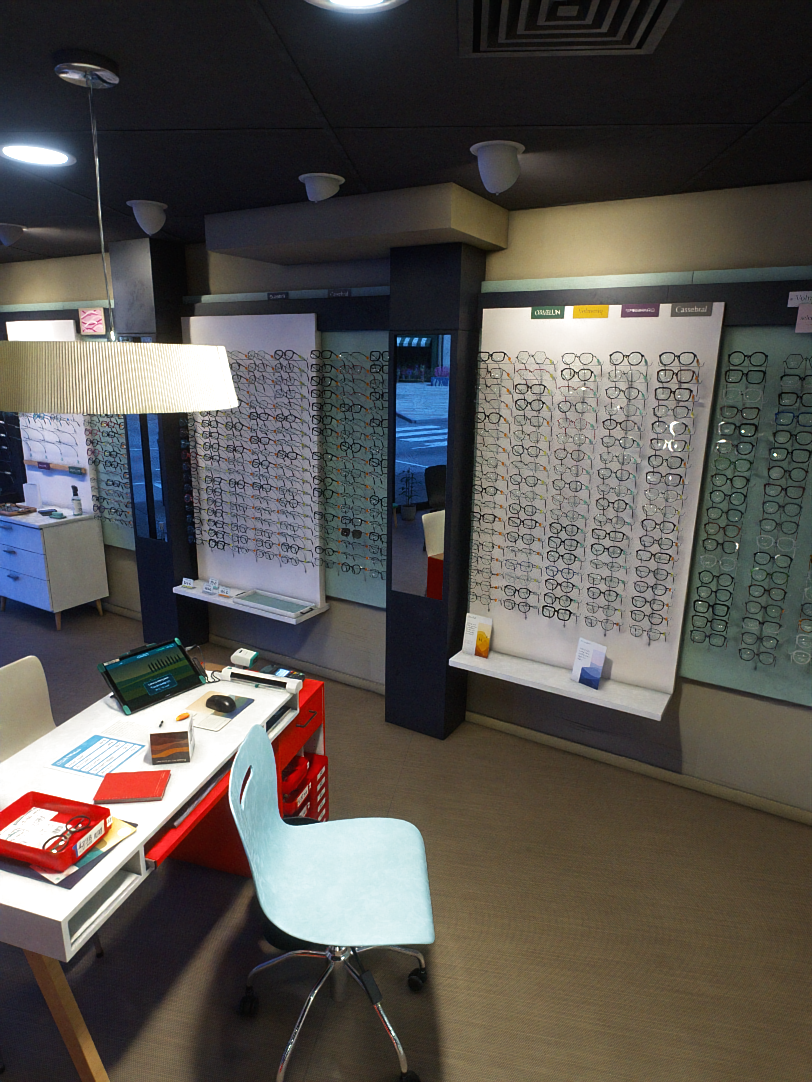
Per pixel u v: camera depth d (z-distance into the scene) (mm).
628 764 3217
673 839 2757
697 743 3036
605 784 3112
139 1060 1853
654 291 2655
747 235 2519
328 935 1637
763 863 2631
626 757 3222
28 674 2488
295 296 3576
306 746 2737
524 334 2933
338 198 2756
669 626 2886
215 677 2431
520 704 3465
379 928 1661
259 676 2370
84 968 2129
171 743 1894
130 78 1626
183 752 1907
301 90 1673
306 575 3895
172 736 1889
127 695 2200
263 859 1796
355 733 3503
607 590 2858
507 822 2842
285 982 2093
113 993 2047
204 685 2375
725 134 1945
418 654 3410
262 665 4267
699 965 2177
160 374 1517
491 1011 2010
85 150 2197
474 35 1436
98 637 4651
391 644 3485
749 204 2495
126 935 2253
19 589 4798
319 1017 1983
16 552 4711
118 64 1550
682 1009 2027
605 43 1394
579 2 1279
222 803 2451
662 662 2936
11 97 1758
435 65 1527
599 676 2970
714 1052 1901
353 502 3658
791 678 2734
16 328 4807
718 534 2757
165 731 1885
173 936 2253
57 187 2670
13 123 1954
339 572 3835
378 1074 1827
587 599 3049
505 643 3317
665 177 2395
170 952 2192
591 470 2912
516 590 3066
